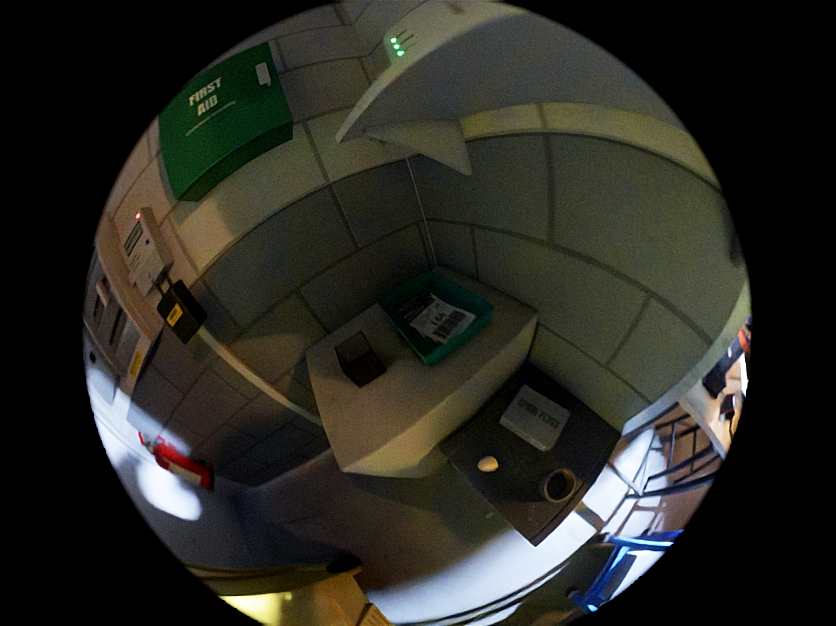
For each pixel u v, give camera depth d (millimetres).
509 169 264
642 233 124
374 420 354
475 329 417
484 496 339
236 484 663
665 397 142
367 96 105
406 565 421
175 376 283
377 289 651
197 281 281
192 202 174
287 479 844
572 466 303
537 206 274
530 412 401
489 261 489
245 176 245
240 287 380
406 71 61
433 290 595
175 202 130
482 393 463
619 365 263
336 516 662
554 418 366
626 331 225
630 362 232
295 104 190
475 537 488
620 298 216
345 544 525
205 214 221
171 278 210
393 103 129
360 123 168
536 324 467
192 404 352
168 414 258
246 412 534
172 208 131
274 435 667
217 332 374
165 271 176
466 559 404
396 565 424
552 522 217
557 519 217
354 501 730
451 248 595
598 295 260
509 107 155
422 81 83
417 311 530
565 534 324
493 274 507
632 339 216
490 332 430
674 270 91
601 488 401
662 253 103
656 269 125
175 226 164
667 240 85
